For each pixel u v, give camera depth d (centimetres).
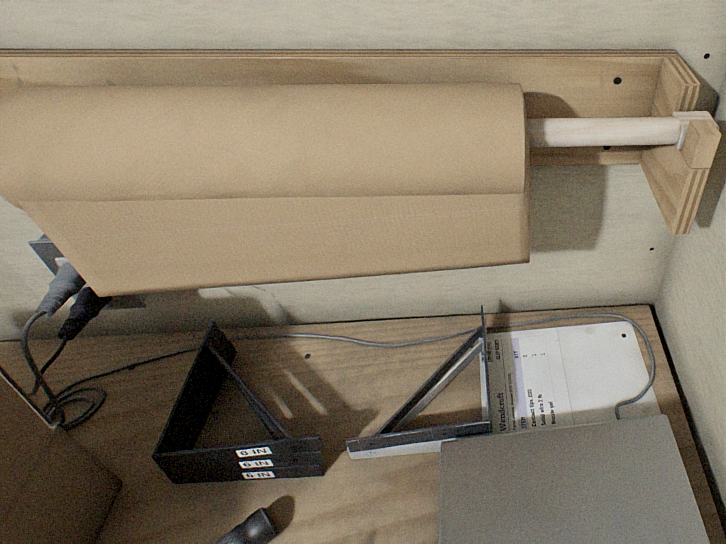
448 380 61.6
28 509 41.1
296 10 43.8
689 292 62.3
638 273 70.7
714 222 55.1
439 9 45.0
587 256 67.4
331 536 49.4
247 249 41.8
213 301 65.3
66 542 44.7
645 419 54.8
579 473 50.2
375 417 58.7
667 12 47.4
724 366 53.5
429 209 41.3
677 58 47.9
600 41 48.5
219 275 43.4
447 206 41.3
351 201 39.8
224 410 58.6
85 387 59.5
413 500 52.2
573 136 42.5
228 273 43.3
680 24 48.2
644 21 47.7
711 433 57.0
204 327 68.3
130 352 63.7
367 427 57.8
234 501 51.4
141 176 36.2
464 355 65.5
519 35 47.3
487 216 42.5
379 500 52.0
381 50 46.2
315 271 44.3
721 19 48.3
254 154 36.6
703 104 54.2
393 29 45.7
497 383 62.6
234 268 43.0
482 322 63.7
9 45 43.1
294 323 69.7
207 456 48.7
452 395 61.2
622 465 51.0
